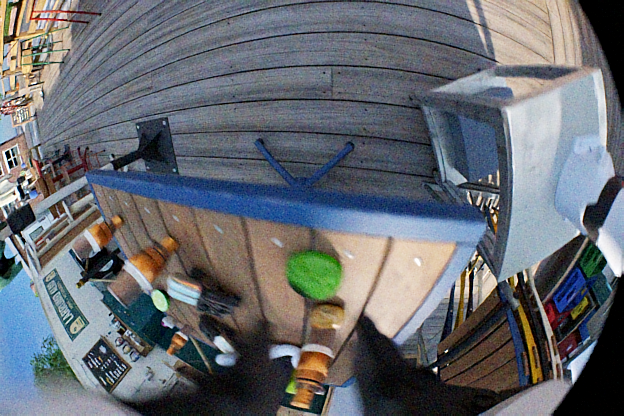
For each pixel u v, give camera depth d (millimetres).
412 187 790
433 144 577
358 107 740
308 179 900
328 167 838
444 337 481
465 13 346
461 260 131
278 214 183
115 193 310
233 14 710
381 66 628
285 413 1204
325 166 845
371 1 510
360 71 670
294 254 201
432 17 434
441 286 151
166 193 234
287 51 731
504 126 156
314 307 234
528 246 171
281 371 292
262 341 61
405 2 451
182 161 1227
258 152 1004
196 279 274
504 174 190
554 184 110
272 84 823
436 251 140
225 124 997
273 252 210
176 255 303
